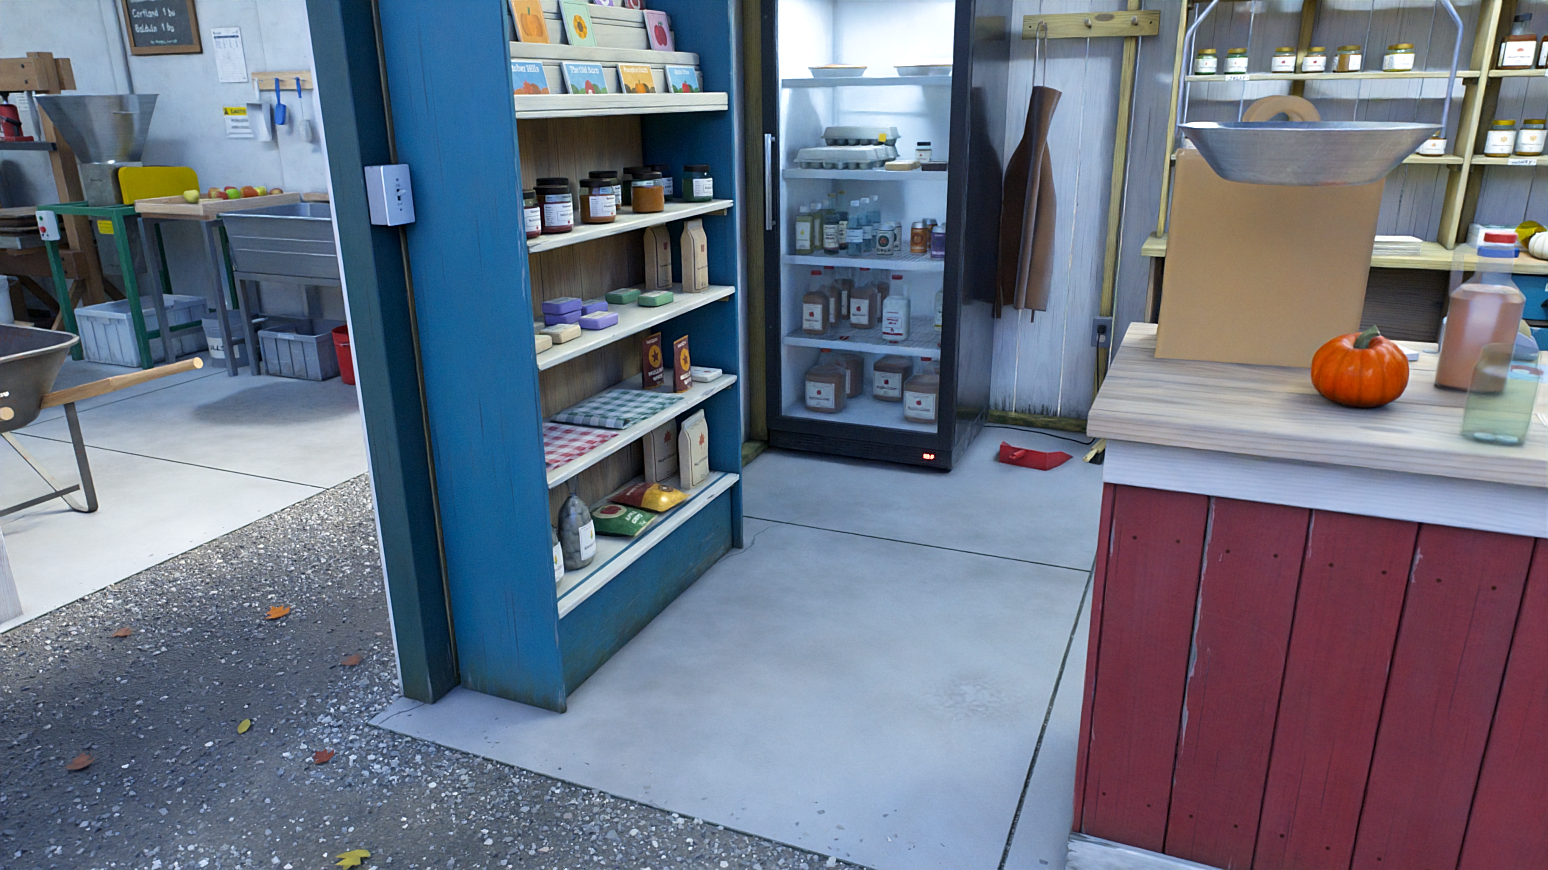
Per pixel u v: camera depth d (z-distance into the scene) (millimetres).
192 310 5909
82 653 2741
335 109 2063
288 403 4945
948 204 3574
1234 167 1420
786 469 3998
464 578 2431
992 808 2097
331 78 2044
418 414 2316
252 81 5598
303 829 2071
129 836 2051
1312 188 1724
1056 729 2353
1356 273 1740
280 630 2847
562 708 2431
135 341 5616
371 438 2293
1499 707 1527
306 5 2016
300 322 5616
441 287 2202
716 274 3050
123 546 3380
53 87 5697
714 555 3192
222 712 2470
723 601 2965
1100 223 4177
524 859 1982
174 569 3224
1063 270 4289
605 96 2318
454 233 2146
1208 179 1781
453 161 2093
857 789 2159
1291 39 3732
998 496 3706
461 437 2304
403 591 2398
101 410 4870
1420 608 1530
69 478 3996
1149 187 4065
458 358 2241
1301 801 1689
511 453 2260
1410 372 1773
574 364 2829
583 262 2812
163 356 5777
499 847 2015
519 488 2281
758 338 4097
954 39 3410
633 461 3188
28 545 3397
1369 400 1542
